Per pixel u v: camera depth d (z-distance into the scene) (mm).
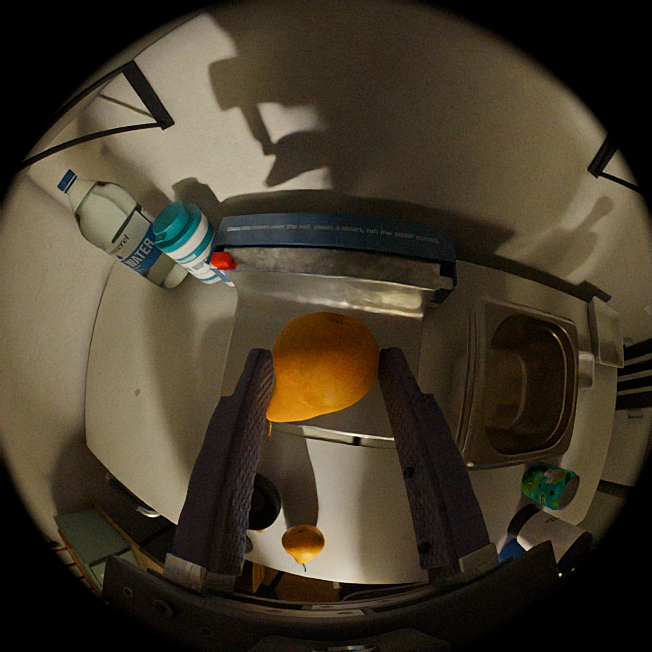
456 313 317
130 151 182
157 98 106
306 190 318
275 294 347
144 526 516
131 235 240
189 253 288
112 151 163
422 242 256
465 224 310
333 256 273
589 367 233
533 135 97
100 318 435
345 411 308
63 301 324
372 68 104
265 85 133
